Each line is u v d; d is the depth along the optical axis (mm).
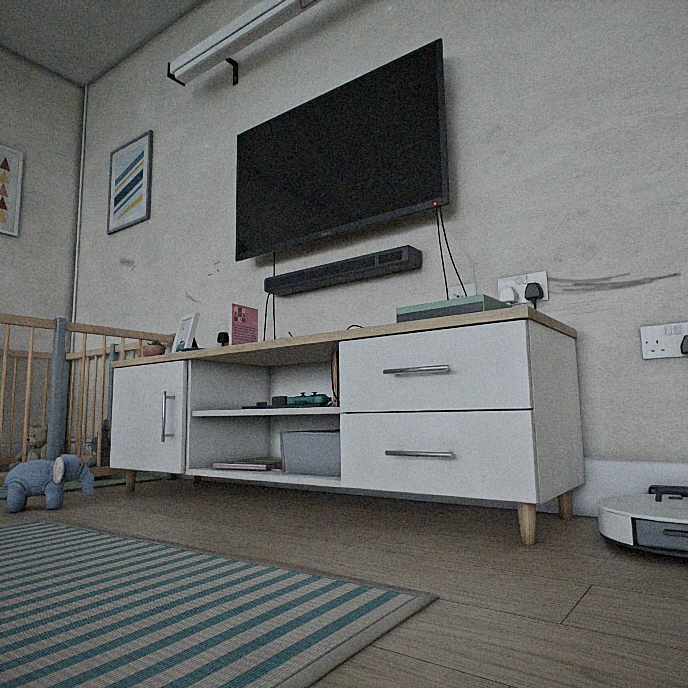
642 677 549
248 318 1883
